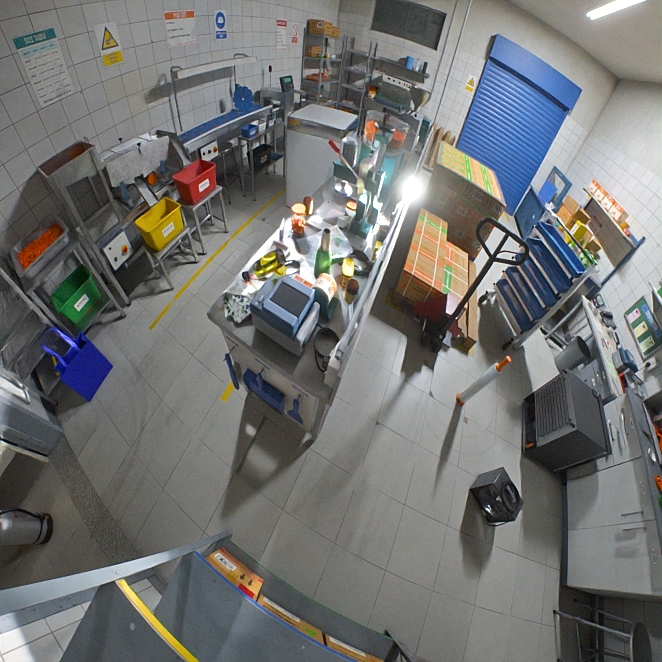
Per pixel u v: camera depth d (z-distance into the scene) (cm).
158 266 213.7
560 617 93.6
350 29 371.3
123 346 163.4
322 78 374.5
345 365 72.9
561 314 280.2
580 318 236.6
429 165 441.1
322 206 148.0
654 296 118.8
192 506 120.7
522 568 117.3
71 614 37.1
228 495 129.4
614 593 70.1
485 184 241.6
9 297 98.4
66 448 111.0
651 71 111.5
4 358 81.8
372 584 113.9
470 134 396.1
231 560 95.5
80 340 127.4
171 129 201.2
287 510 131.6
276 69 302.8
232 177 320.2
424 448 164.2
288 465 146.3
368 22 349.4
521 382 208.4
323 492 140.8
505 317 255.7
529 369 219.3
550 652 81.4
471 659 87.2
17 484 76.7
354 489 144.2
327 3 315.3
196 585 62.0
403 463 156.8
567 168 319.6
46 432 100.6
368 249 135.4
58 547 78.9
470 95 353.5
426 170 453.9
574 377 142.2
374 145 135.3
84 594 47.0
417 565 121.2
